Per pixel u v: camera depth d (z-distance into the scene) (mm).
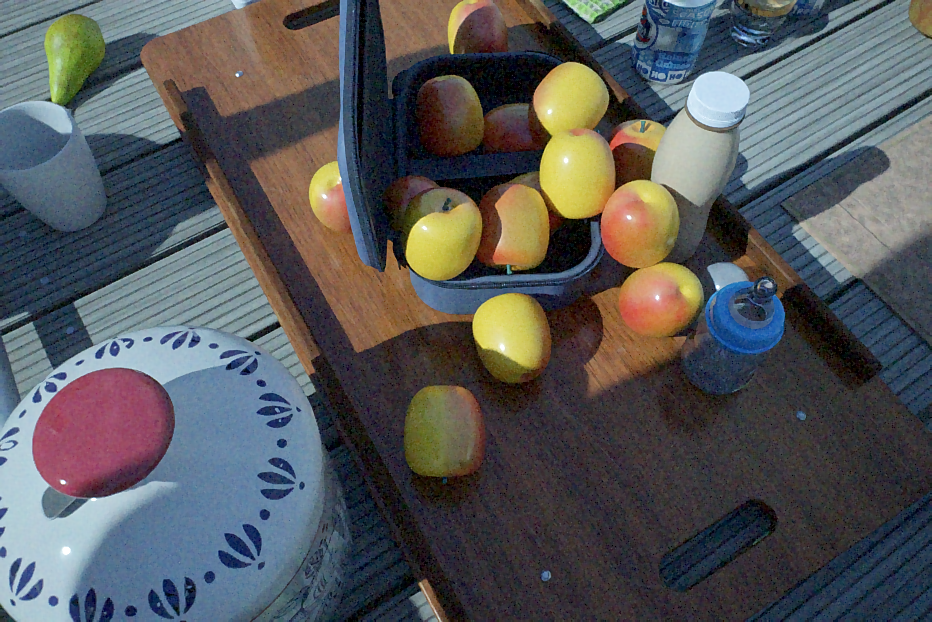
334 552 502
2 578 386
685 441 595
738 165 777
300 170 725
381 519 598
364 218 516
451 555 551
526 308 585
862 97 825
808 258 723
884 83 836
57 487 353
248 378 433
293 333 639
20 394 647
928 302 695
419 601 568
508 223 574
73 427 362
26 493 392
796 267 717
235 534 390
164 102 768
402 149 667
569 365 626
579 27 876
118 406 368
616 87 751
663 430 599
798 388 618
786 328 645
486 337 583
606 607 534
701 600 537
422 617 563
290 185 716
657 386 618
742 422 603
